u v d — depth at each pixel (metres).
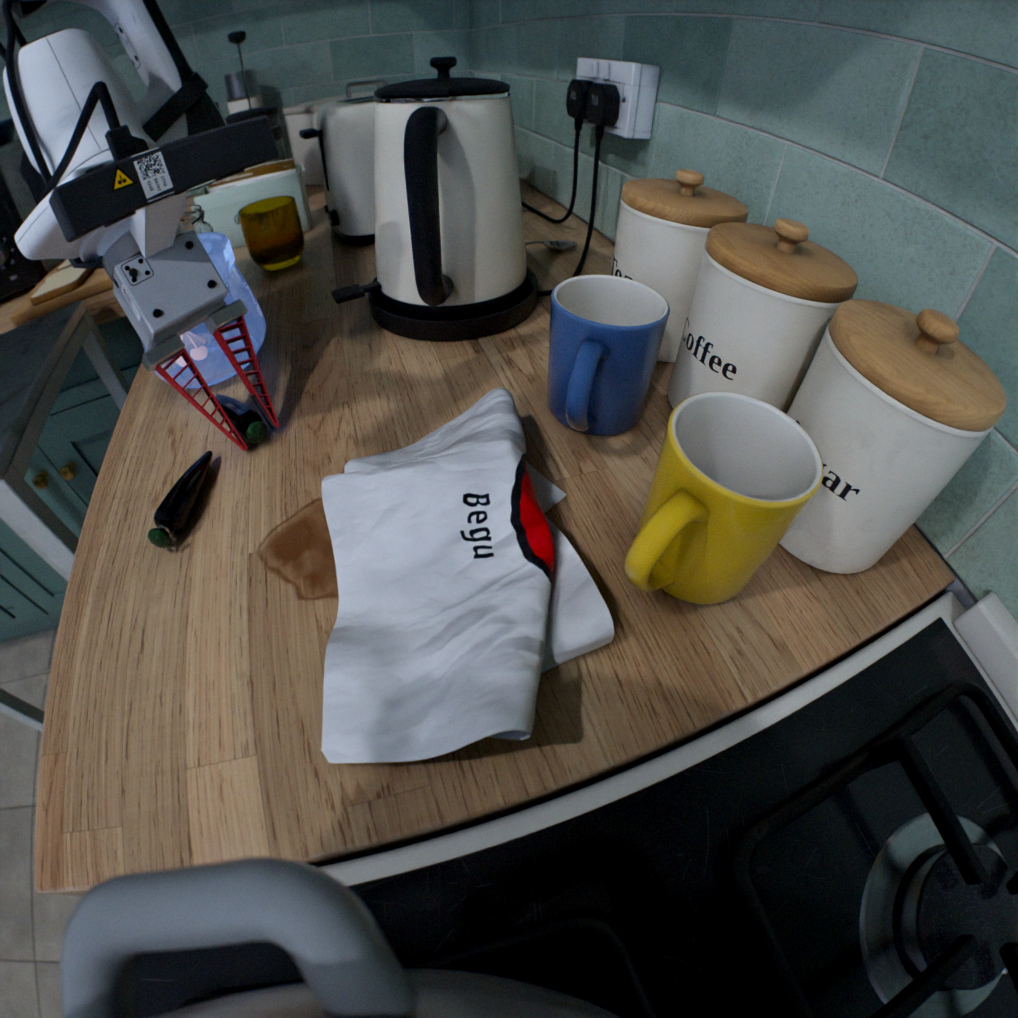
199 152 0.189
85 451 0.766
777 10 0.258
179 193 0.195
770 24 0.270
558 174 0.713
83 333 0.515
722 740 0.230
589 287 0.341
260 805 0.194
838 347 0.218
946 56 0.169
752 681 0.241
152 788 0.191
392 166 0.345
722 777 0.217
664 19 0.370
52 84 0.174
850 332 0.210
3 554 0.821
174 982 0.139
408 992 0.071
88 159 0.205
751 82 0.318
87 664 0.229
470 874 0.189
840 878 0.178
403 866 0.190
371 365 0.419
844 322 0.217
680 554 0.245
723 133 0.374
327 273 0.555
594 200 0.554
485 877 0.188
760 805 0.206
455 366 0.417
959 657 0.251
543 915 0.177
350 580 0.269
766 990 0.149
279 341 0.450
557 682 0.243
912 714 0.220
